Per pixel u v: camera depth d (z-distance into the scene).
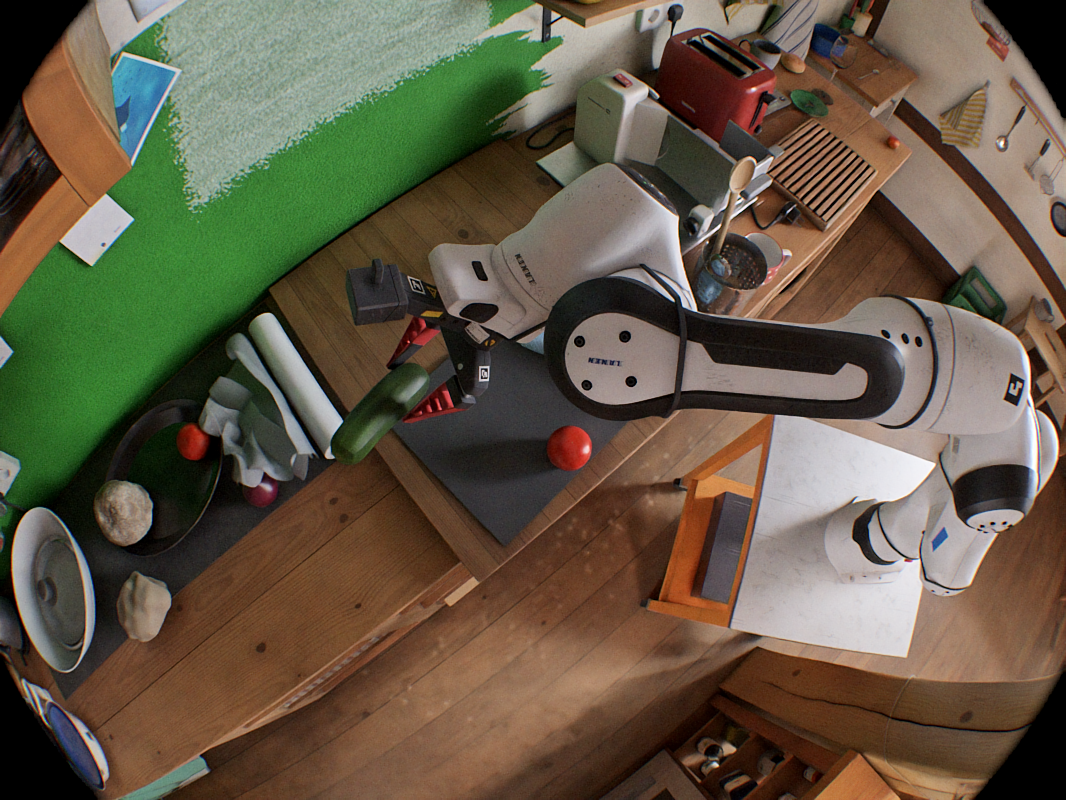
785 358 0.311
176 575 0.746
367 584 0.762
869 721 0.753
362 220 0.970
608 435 0.815
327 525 0.792
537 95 1.009
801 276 1.697
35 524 0.676
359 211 0.944
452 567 0.776
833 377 0.309
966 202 1.699
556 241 0.403
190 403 0.824
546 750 1.457
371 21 0.618
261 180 0.721
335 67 0.648
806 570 0.903
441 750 1.450
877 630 0.852
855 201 1.046
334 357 0.859
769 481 0.964
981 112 1.305
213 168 0.633
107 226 0.537
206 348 0.898
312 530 0.789
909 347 0.310
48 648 0.588
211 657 0.704
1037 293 1.552
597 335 0.328
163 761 0.612
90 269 0.568
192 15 0.408
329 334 0.874
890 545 0.720
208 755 1.365
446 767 1.428
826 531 0.924
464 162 1.010
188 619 0.724
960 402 0.310
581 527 1.718
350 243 0.940
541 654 1.573
